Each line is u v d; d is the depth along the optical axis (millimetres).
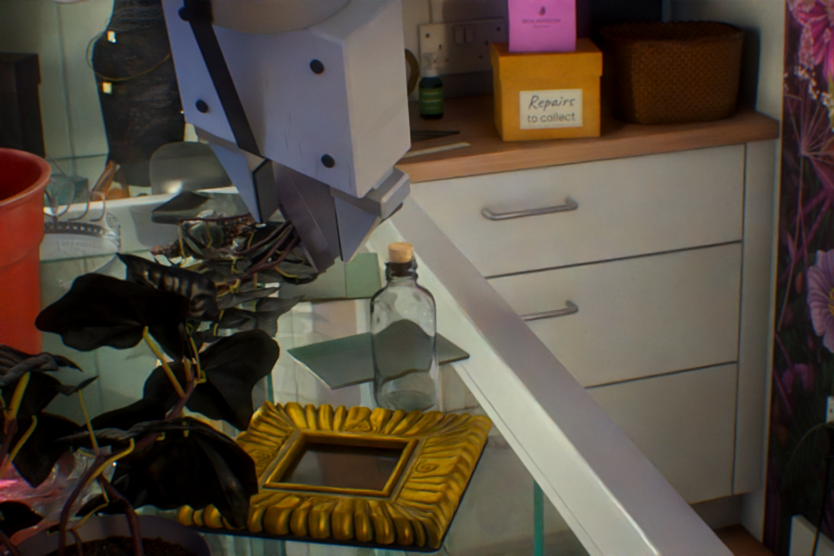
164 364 606
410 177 2145
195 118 663
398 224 1285
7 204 828
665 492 823
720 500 2579
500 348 1023
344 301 2186
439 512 775
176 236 1392
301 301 1119
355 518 773
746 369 2438
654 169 2273
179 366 639
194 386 633
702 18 2493
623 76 2280
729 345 2413
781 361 2400
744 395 2452
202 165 1519
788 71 2257
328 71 589
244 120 633
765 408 2471
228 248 1217
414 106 2460
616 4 2424
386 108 620
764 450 2492
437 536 760
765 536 2525
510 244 2239
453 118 2375
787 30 2242
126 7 1638
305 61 593
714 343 2403
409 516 774
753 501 2552
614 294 2319
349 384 973
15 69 1636
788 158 2294
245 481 658
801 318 2322
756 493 2538
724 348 2412
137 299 586
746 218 2350
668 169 2281
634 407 2393
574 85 2212
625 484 834
